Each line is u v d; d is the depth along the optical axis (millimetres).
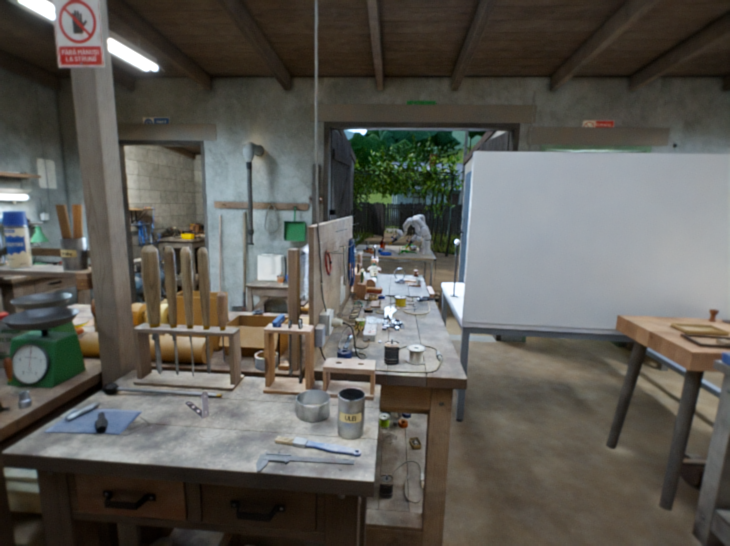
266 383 1268
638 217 2321
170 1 2730
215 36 3215
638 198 2303
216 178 4256
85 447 961
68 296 1702
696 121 3780
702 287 2354
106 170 1255
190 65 3655
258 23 2990
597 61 3471
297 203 4212
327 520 940
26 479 1744
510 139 4046
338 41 3240
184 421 1085
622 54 3325
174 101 4148
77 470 926
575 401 3003
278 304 4452
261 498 947
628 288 2397
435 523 1529
